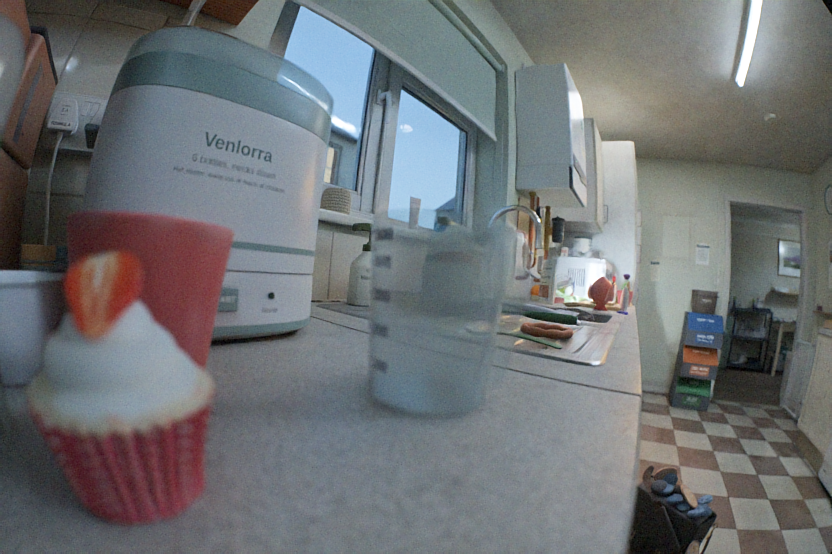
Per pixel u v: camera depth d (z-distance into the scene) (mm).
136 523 53
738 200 1978
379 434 148
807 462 649
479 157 1486
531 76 1374
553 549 70
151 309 120
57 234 275
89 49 237
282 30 681
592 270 1568
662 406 2180
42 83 148
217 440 116
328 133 341
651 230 2661
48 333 101
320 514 85
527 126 1406
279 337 324
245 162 251
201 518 68
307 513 84
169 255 123
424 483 110
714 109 1407
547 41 1442
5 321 69
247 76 233
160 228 116
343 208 754
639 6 903
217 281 160
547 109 1334
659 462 1335
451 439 148
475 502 98
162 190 198
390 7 804
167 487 63
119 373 58
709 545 582
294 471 107
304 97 288
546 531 79
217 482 88
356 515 87
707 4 635
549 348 404
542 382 245
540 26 1326
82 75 246
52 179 254
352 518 86
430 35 972
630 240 1928
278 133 272
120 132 170
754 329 2978
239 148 244
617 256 1992
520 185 1441
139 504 55
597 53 1409
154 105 180
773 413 1478
